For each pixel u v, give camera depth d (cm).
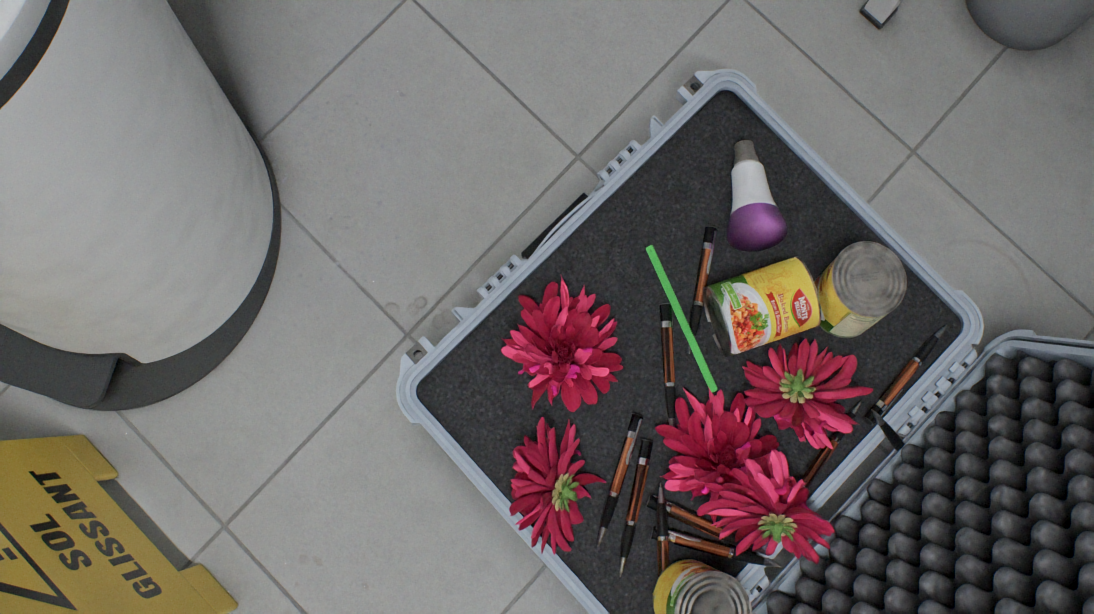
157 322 125.3
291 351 140.1
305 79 147.6
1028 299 143.4
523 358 122.0
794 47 149.9
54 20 79.1
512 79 148.2
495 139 146.4
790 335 126.1
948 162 147.0
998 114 148.5
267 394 139.0
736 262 127.7
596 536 121.1
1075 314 143.1
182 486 136.5
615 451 123.0
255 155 136.0
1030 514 99.3
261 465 137.2
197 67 111.9
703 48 149.6
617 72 148.7
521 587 134.8
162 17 100.8
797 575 117.6
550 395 122.7
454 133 146.5
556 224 132.2
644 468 121.4
